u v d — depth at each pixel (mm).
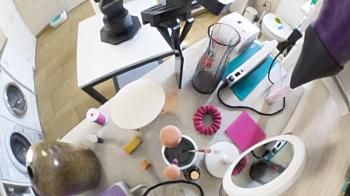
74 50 1458
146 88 322
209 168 321
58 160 180
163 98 314
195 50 470
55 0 1405
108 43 531
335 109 180
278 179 110
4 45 489
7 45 574
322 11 54
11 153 388
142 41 538
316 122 234
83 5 1891
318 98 293
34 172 129
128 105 305
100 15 616
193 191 311
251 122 379
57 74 1323
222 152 333
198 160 342
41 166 147
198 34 1570
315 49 77
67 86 1268
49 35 1618
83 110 1180
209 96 408
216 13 181
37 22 1390
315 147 181
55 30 1657
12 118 600
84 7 1857
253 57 411
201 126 350
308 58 88
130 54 512
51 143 197
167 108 390
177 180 317
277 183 105
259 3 1512
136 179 317
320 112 241
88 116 311
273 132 372
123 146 347
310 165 159
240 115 386
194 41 1523
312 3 299
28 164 130
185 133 367
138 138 338
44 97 1206
